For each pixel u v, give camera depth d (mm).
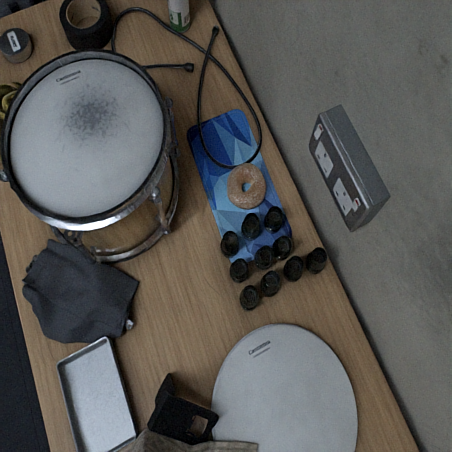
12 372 1580
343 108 612
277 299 786
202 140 876
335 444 691
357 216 598
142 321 766
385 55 485
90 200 632
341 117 607
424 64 431
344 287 845
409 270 590
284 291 791
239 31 932
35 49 947
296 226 833
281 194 854
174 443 680
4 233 810
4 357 1595
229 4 936
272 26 756
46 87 693
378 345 780
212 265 803
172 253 808
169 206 820
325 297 790
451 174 447
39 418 1533
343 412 707
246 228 780
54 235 812
